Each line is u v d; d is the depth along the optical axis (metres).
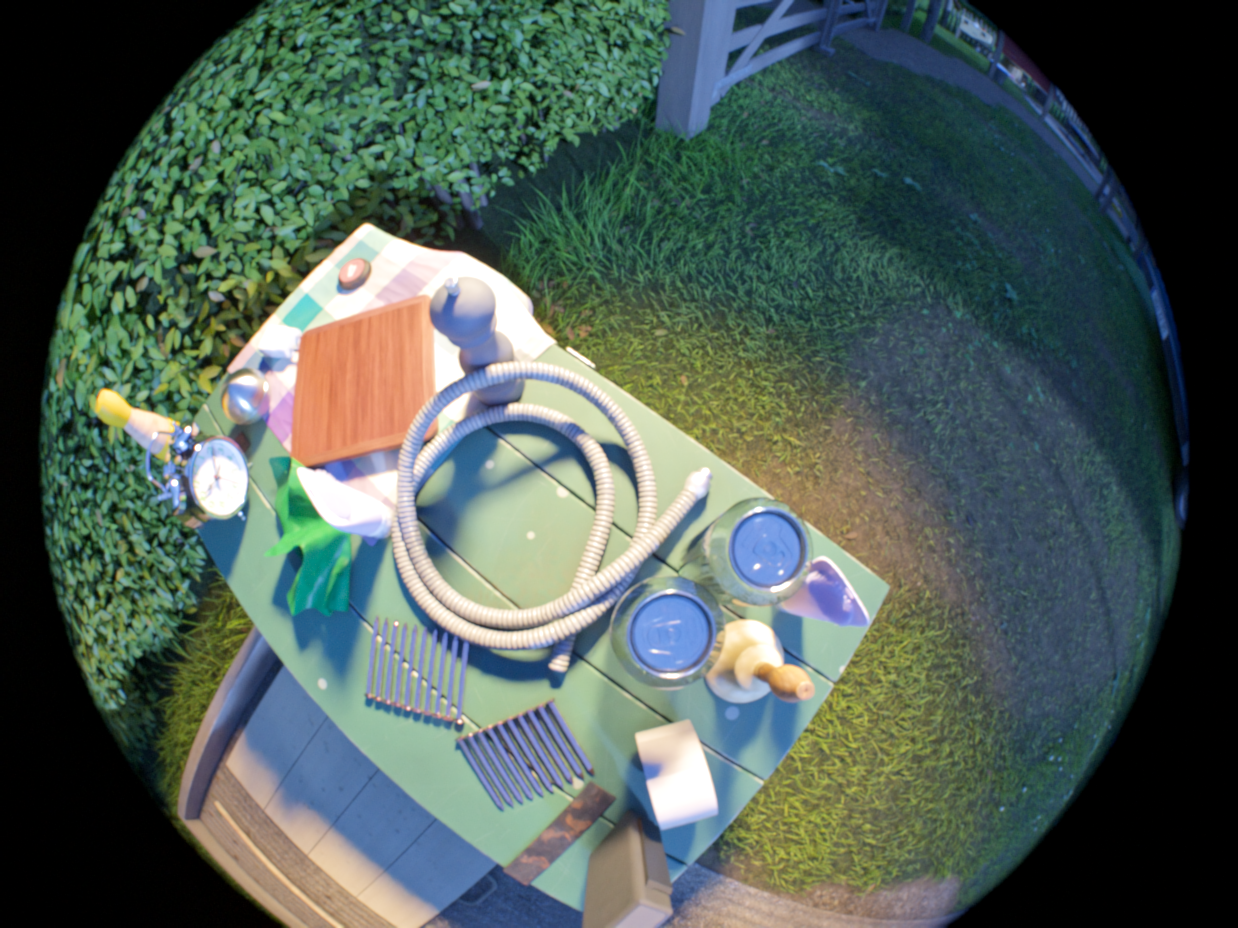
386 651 0.407
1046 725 0.792
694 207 1.309
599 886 0.264
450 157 0.924
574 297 1.195
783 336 1.163
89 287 0.298
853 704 0.858
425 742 0.380
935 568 0.971
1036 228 1.433
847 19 2.223
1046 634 0.892
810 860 0.750
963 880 0.620
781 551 0.281
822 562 0.317
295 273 0.760
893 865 0.706
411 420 0.459
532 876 0.332
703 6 0.887
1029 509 1.005
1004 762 0.778
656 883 0.229
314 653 0.402
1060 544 0.974
